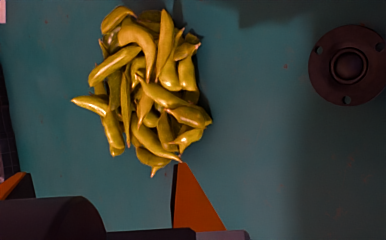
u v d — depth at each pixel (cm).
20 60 44.5
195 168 31.4
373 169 23.7
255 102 27.9
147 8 32.9
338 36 21.7
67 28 39.2
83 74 38.4
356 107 24.0
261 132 27.8
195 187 14.4
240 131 28.8
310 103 25.6
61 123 41.0
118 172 36.6
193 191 14.1
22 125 45.3
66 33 39.4
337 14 24.1
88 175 39.2
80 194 40.2
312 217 26.1
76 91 39.2
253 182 28.5
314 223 26.1
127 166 35.9
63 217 6.2
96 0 36.4
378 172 23.5
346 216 24.8
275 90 26.9
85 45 37.9
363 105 23.7
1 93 46.0
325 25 24.6
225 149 29.6
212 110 30.0
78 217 6.9
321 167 25.5
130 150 35.5
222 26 28.9
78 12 38.0
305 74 25.6
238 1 28.0
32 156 44.6
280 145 27.0
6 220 6.0
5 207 6.5
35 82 43.1
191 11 30.4
